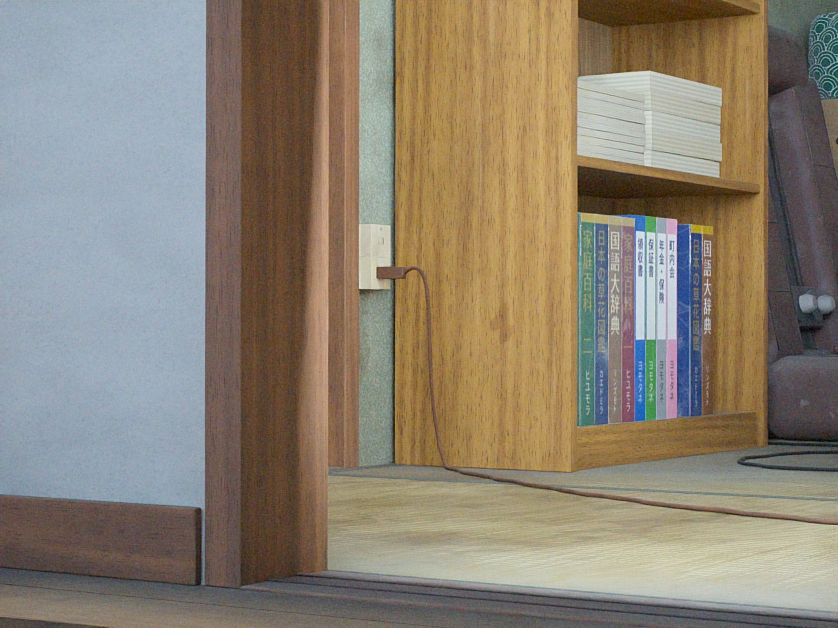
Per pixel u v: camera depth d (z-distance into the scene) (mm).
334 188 2752
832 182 3887
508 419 2725
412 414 2811
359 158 2782
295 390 1533
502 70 2733
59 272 1581
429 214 2797
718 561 1656
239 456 1473
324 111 1567
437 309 2789
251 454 1485
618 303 2843
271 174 1507
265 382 1500
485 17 2749
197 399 1503
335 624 1300
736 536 1856
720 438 3125
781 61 3746
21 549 1589
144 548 1519
